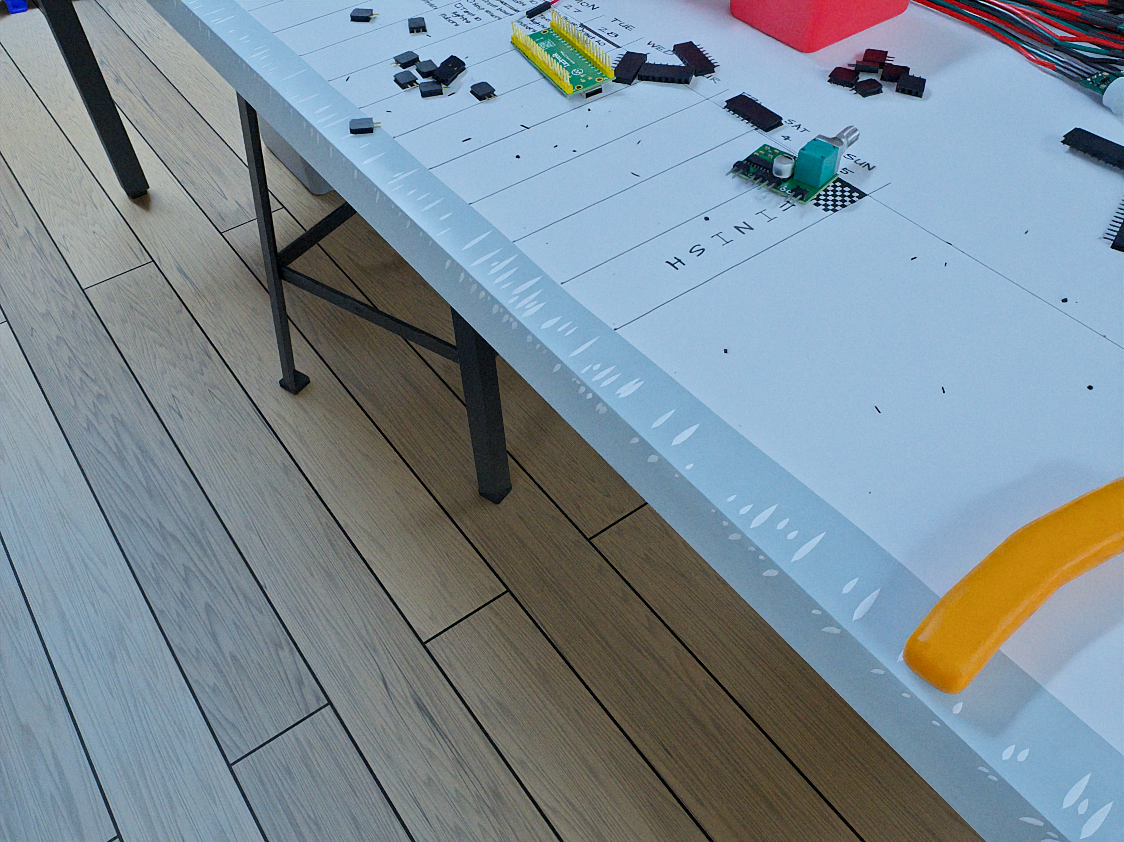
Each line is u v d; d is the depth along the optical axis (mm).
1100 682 197
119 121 1524
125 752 974
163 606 1088
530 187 321
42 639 1065
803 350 264
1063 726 191
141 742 981
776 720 971
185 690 1017
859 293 279
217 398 1304
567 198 316
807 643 224
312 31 401
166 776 956
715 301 279
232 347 1370
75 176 1678
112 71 1926
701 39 384
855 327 270
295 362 1345
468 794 933
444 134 344
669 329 272
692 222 304
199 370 1342
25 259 1525
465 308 308
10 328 1416
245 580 1107
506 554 1117
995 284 279
